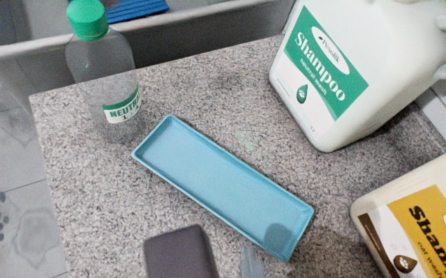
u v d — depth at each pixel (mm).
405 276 387
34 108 481
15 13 861
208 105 524
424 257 350
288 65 485
